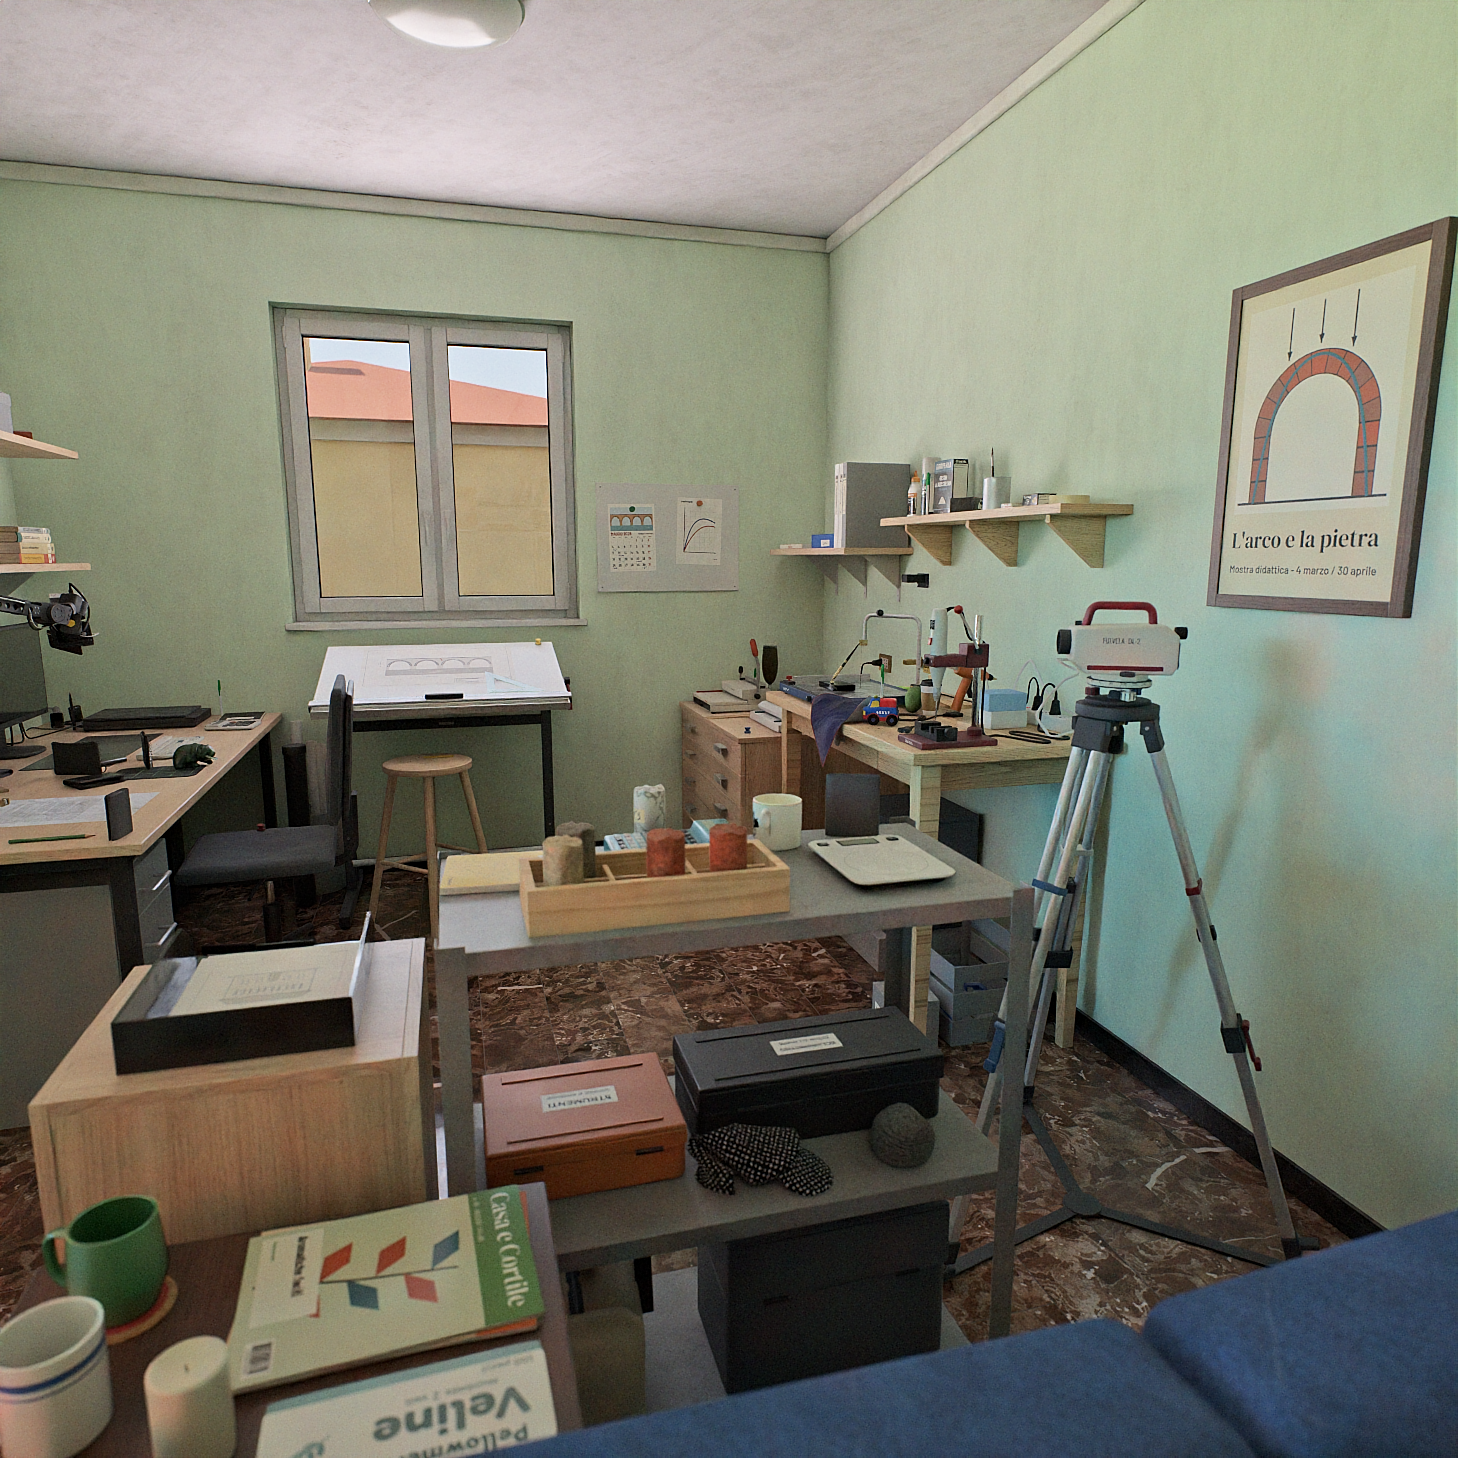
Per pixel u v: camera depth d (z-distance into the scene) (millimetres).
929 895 1358
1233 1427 632
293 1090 1129
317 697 3616
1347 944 2004
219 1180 1124
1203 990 2403
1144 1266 1940
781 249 4387
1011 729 2792
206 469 3914
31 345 3687
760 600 4635
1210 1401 653
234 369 3882
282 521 4021
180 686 4020
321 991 1315
